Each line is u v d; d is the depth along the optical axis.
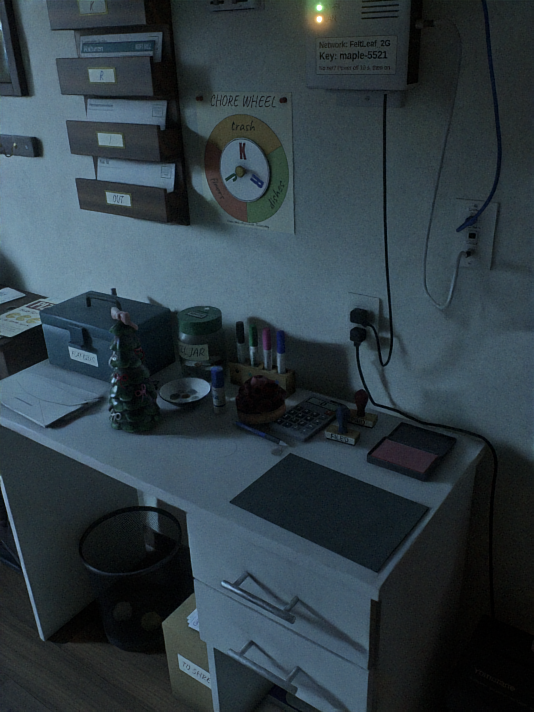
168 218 1.395
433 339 1.212
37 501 1.632
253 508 1.052
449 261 1.137
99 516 1.825
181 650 1.486
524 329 1.105
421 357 1.242
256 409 1.262
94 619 1.823
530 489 1.213
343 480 1.109
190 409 1.346
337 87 1.072
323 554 0.957
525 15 0.932
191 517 1.104
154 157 1.346
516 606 1.332
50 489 1.658
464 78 1.010
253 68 1.217
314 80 1.088
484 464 1.250
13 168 1.752
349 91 1.069
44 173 1.684
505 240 1.067
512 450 1.204
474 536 1.327
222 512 1.050
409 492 1.078
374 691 1.029
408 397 1.293
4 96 1.661
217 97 1.285
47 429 1.297
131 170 1.472
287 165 1.251
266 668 1.145
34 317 1.673
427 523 1.010
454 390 1.227
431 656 1.270
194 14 1.247
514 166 1.016
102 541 1.782
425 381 1.256
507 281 1.091
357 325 1.290
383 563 0.934
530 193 1.018
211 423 1.294
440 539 1.129
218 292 1.485
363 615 0.945
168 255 1.534
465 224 1.005
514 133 0.999
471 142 1.040
